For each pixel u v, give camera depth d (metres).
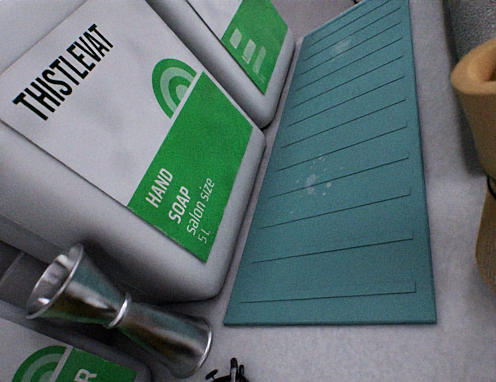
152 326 0.226
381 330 0.178
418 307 0.170
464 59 0.098
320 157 0.294
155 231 0.230
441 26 0.307
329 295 0.205
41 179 0.188
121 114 0.230
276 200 0.296
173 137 0.260
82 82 0.214
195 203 0.260
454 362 0.151
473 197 0.191
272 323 0.220
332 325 0.197
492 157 0.103
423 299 0.171
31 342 0.201
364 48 0.361
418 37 0.319
